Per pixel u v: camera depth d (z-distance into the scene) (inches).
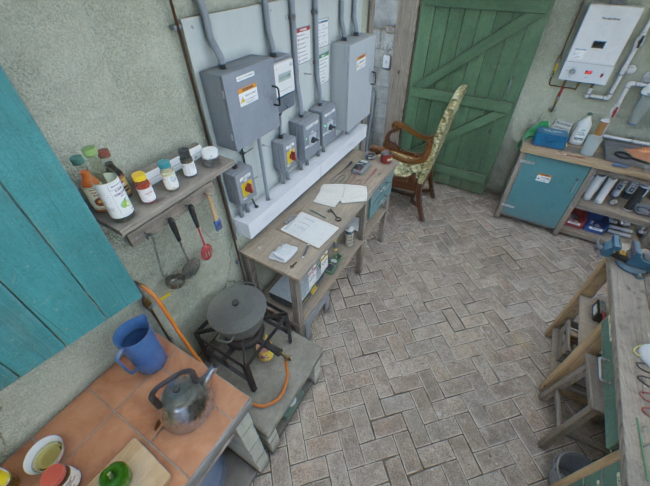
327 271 90.11
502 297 103.70
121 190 37.26
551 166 112.22
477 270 112.32
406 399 80.59
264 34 56.66
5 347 33.25
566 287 106.59
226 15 48.84
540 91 117.33
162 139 47.40
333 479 68.60
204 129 52.01
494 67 115.25
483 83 119.81
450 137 136.49
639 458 41.47
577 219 126.93
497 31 108.33
